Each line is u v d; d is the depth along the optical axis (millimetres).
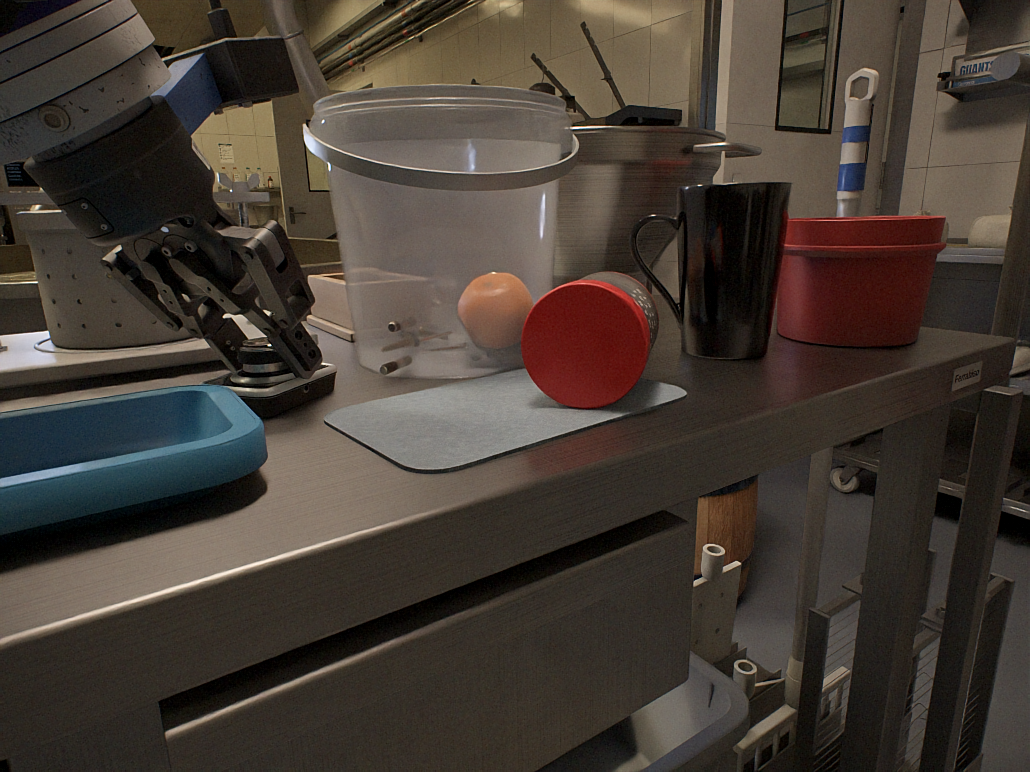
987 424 614
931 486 606
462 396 422
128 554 237
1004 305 725
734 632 1565
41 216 475
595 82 3760
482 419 374
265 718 237
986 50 2052
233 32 378
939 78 2319
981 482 627
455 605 286
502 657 344
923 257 523
